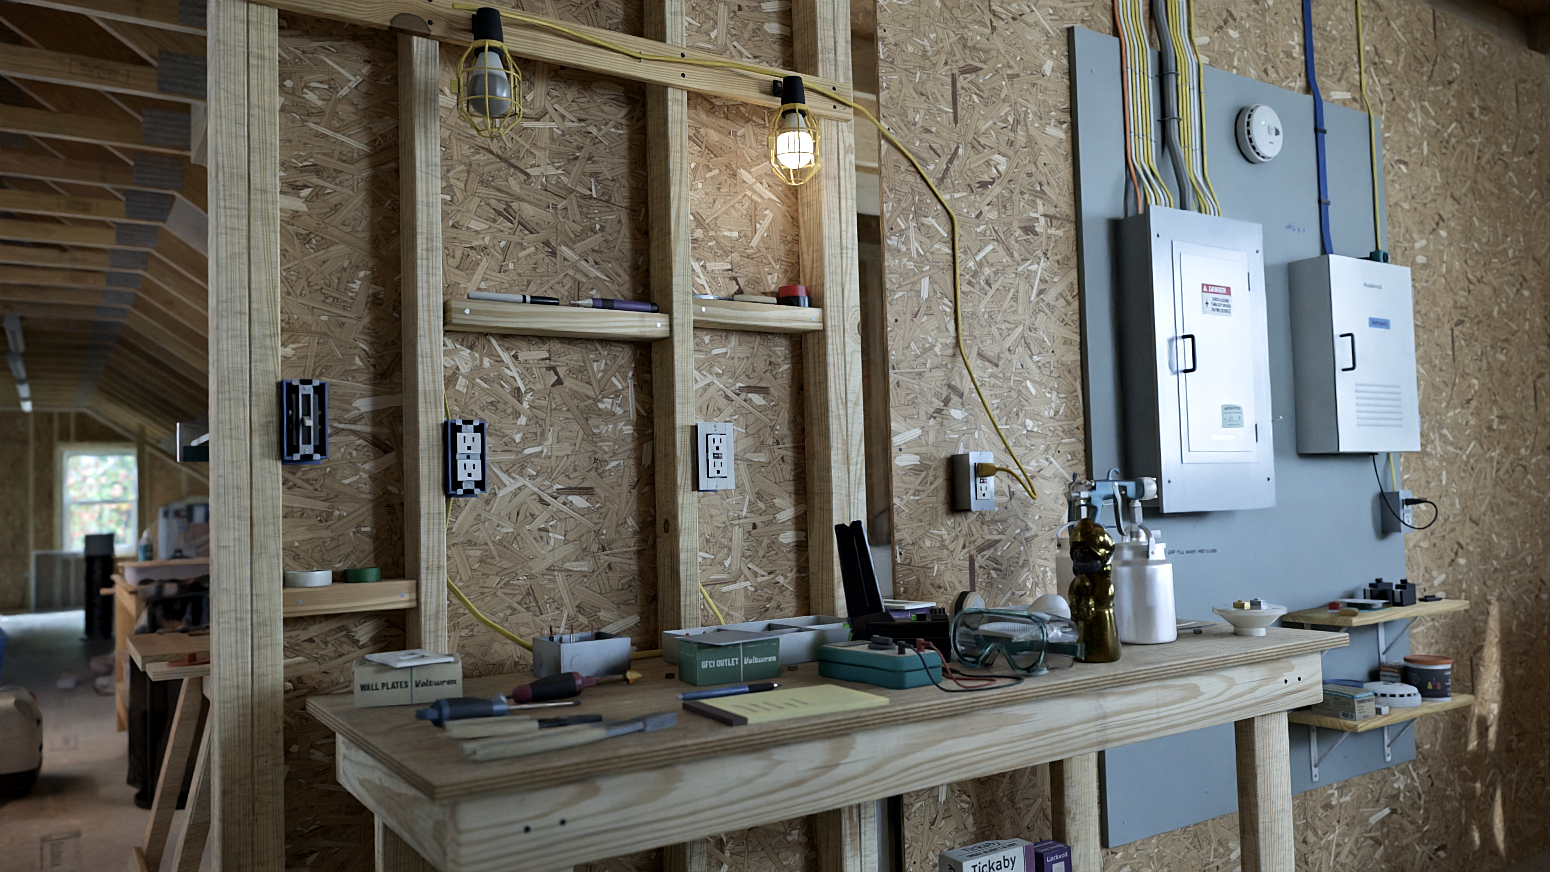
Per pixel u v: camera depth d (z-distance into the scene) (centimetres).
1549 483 341.4
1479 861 305.9
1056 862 194.9
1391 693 260.3
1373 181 291.7
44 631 1099.4
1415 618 273.9
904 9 207.8
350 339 158.7
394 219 163.0
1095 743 147.2
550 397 174.7
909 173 206.3
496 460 169.4
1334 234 280.2
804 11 200.9
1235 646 165.3
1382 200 293.7
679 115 181.3
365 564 158.1
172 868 253.3
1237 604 176.9
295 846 151.1
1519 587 327.2
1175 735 236.0
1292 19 278.4
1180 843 237.7
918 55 209.1
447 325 161.5
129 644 293.3
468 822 101.4
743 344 194.9
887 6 205.6
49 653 917.4
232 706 140.8
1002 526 214.3
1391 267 274.4
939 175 210.4
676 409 178.0
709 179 192.9
